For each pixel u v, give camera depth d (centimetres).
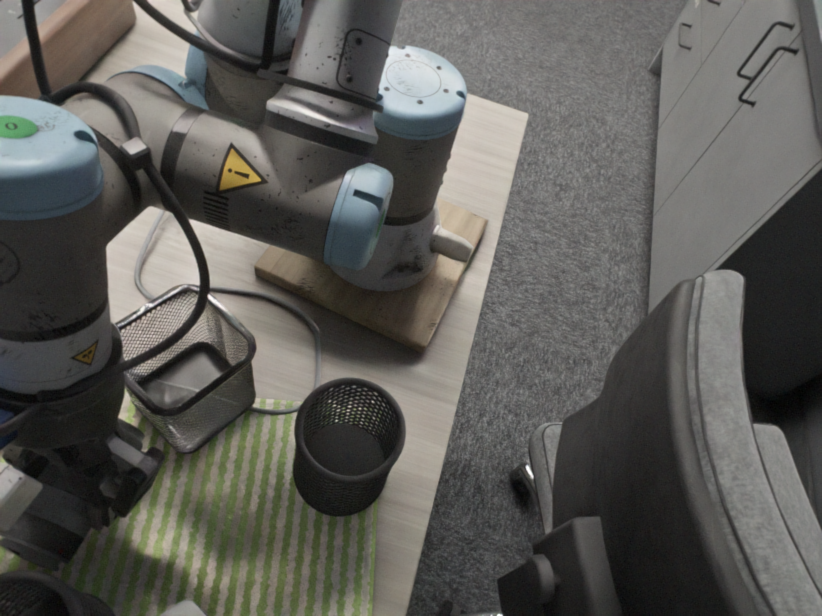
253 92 45.4
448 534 123.9
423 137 45.9
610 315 162.3
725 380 39.5
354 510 48.8
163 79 34.4
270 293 59.7
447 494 128.2
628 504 46.5
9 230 24.8
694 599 37.3
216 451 50.4
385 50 31.9
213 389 43.0
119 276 57.6
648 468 42.5
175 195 32.3
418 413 55.8
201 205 32.4
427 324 59.3
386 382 56.9
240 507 48.4
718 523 35.4
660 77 227.1
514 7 234.0
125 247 59.4
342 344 58.1
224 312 46.3
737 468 36.3
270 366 55.6
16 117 25.5
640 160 199.3
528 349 151.6
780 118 119.2
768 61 124.2
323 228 32.0
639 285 170.0
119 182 29.3
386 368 57.7
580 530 56.5
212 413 47.0
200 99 36.2
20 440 33.3
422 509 51.2
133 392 41.8
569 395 146.7
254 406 52.9
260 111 47.2
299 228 32.2
